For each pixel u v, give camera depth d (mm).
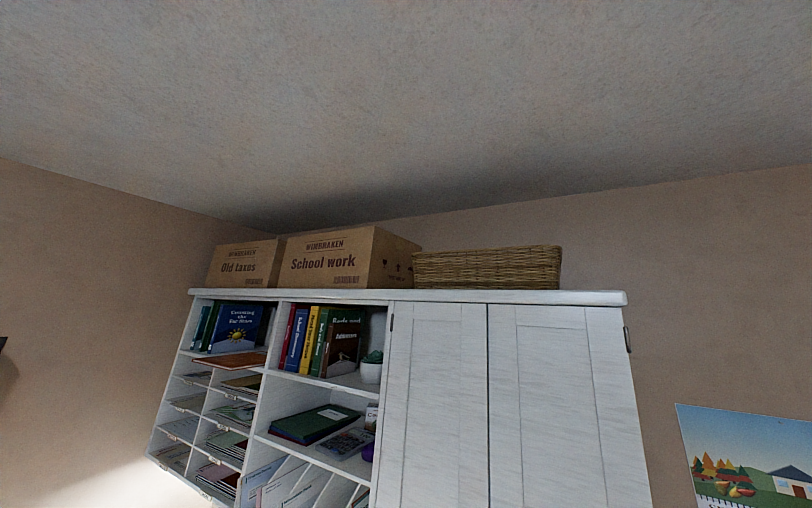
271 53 418
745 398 571
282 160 728
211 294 1043
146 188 955
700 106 483
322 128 589
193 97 516
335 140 630
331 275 811
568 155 648
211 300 1191
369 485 583
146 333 1014
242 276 1027
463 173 754
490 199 917
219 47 412
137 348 989
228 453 820
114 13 370
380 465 583
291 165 752
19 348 778
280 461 827
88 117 588
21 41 417
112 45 417
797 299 580
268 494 702
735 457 551
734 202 674
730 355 599
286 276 915
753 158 627
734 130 539
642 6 333
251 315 1171
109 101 537
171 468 890
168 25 382
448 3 340
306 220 1234
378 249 792
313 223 1275
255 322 1183
